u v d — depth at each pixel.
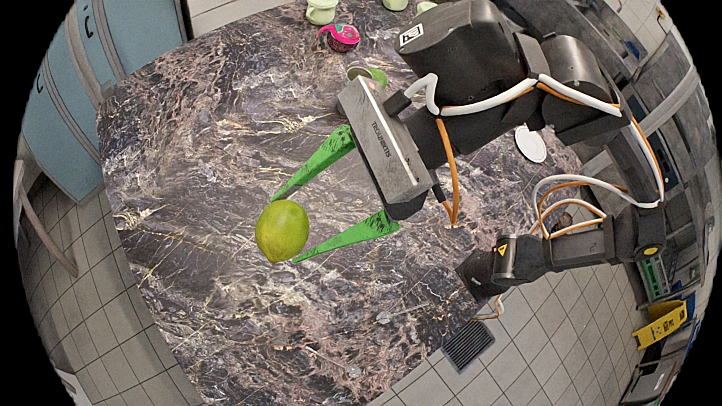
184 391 0.946
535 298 1.434
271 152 0.637
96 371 0.802
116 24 0.576
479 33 0.154
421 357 0.548
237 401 0.446
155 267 0.498
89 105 0.734
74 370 0.711
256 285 0.537
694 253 1.260
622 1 1.095
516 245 0.504
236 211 0.577
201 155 0.601
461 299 0.607
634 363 1.408
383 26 0.865
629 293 1.610
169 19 0.751
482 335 1.305
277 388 0.474
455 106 0.195
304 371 0.498
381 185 0.204
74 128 0.732
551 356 1.329
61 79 0.499
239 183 0.598
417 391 1.163
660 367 1.221
